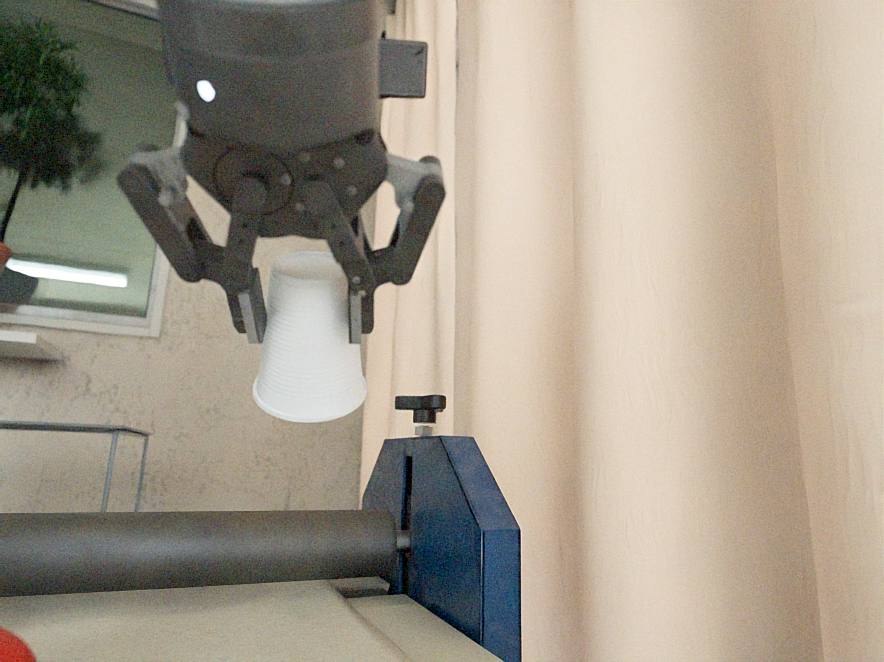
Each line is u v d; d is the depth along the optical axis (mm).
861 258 290
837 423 291
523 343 690
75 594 488
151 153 228
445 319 950
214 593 505
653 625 424
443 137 1034
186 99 188
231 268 254
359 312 282
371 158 223
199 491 1297
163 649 361
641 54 539
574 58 577
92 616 413
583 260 521
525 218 725
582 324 513
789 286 345
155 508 1254
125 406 1270
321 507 1400
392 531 537
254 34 164
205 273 261
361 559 518
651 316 483
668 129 516
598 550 456
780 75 362
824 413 302
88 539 438
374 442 1134
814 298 314
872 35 304
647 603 429
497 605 417
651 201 505
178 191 233
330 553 507
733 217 474
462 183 969
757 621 406
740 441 438
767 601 404
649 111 523
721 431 448
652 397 468
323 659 352
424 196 236
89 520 451
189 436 1312
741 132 481
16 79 1169
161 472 1274
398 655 363
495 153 757
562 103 748
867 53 303
